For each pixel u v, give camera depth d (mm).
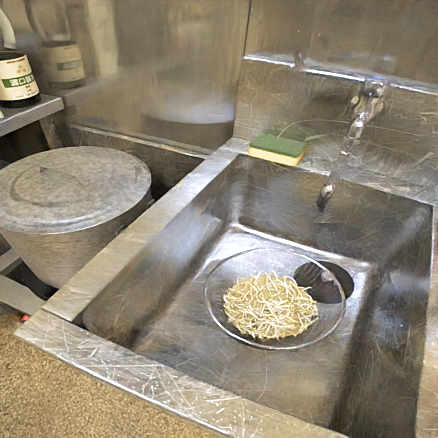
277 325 516
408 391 320
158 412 907
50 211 567
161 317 601
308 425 276
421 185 590
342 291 565
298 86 538
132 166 697
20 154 1142
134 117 786
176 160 816
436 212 529
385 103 500
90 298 368
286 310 563
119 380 298
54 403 902
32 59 757
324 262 730
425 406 291
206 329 594
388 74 491
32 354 1012
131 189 635
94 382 961
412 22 425
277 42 520
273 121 613
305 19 475
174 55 612
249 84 570
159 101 719
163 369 310
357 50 482
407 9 416
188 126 745
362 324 595
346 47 485
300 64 453
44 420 865
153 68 654
